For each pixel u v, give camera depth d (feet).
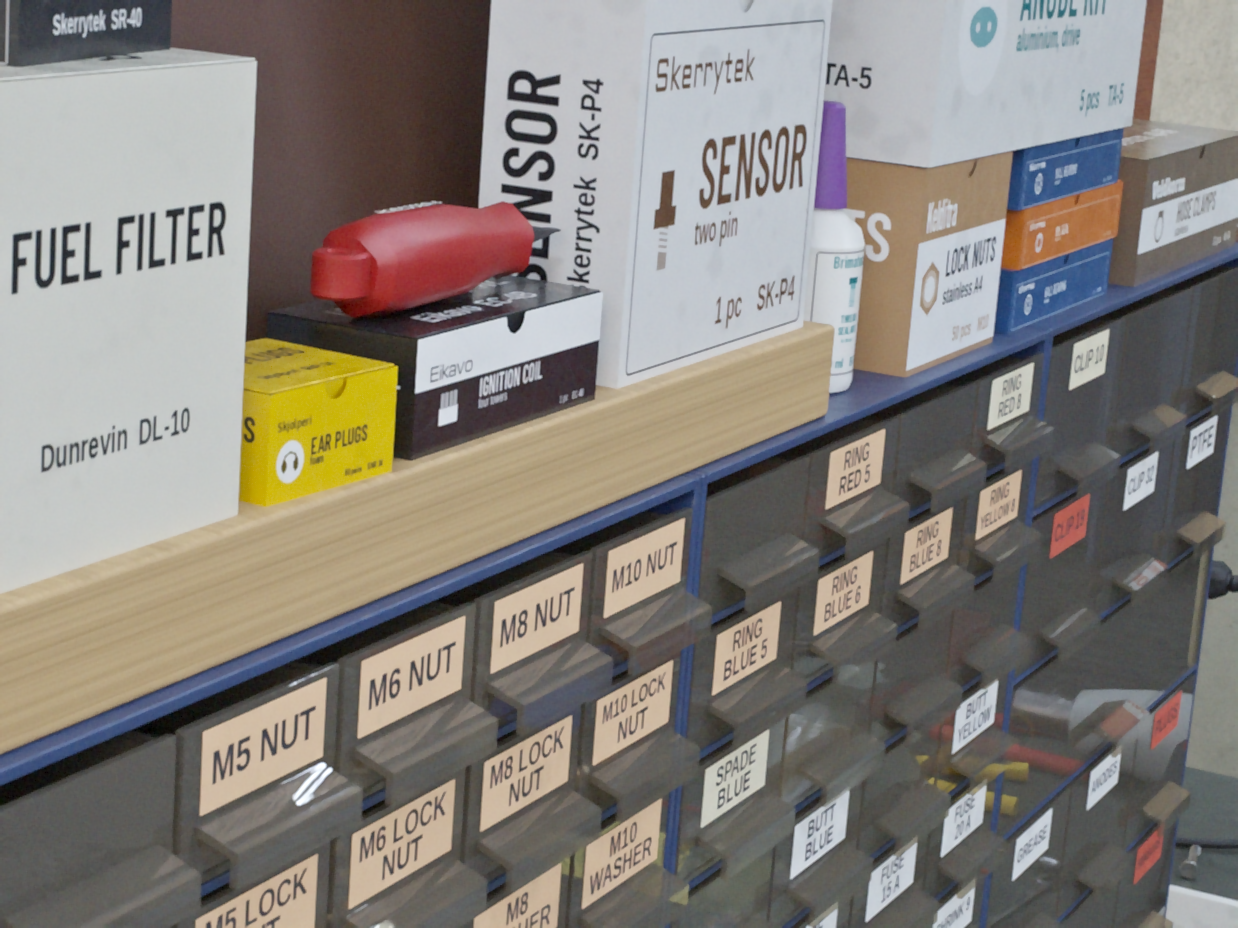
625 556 2.829
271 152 2.694
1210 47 6.578
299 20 2.729
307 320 2.488
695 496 2.971
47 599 1.988
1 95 1.881
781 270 3.179
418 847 2.532
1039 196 4.007
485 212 2.651
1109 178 4.313
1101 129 4.200
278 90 2.701
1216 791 7.025
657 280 2.881
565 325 2.690
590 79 2.789
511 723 2.664
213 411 2.181
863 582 3.491
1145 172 4.447
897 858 3.813
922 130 3.536
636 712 2.923
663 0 2.779
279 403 2.258
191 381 2.146
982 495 3.872
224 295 2.166
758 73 3.023
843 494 3.371
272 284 2.705
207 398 2.170
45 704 2.007
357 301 2.471
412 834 2.517
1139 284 4.518
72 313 1.995
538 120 2.825
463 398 2.530
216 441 2.192
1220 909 6.027
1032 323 4.077
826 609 3.388
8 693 1.965
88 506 2.053
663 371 2.935
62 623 2.009
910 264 3.568
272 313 2.507
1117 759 4.836
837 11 3.562
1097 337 4.257
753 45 2.998
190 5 2.565
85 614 2.032
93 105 1.974
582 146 2.807
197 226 2.117
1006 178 3.831
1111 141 4.288
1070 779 4.577
